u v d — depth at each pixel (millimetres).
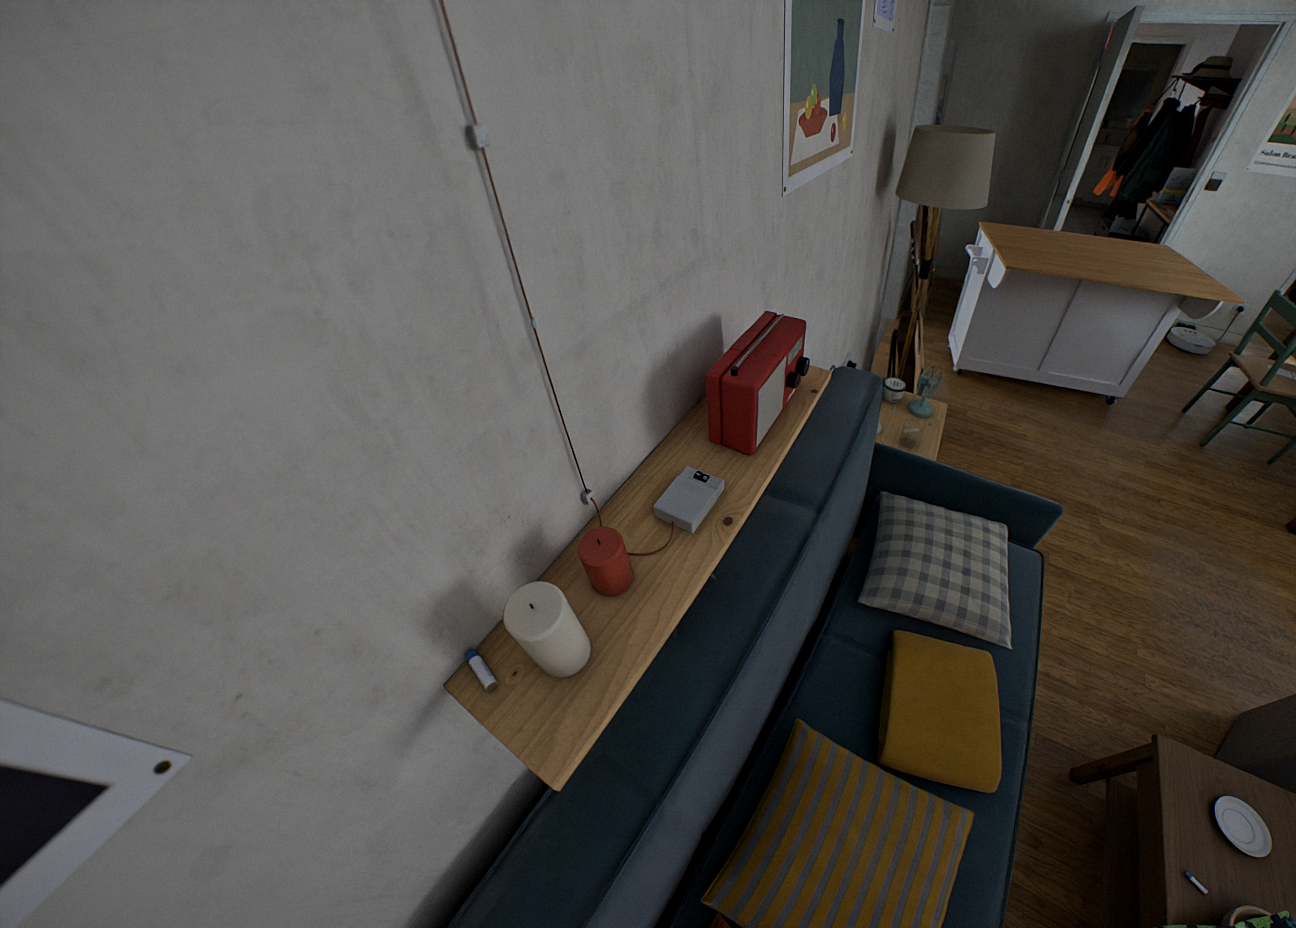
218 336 200
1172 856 714
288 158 198
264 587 257
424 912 520
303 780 314
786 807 832
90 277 149
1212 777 791
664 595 490
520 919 484
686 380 681
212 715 243
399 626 367
